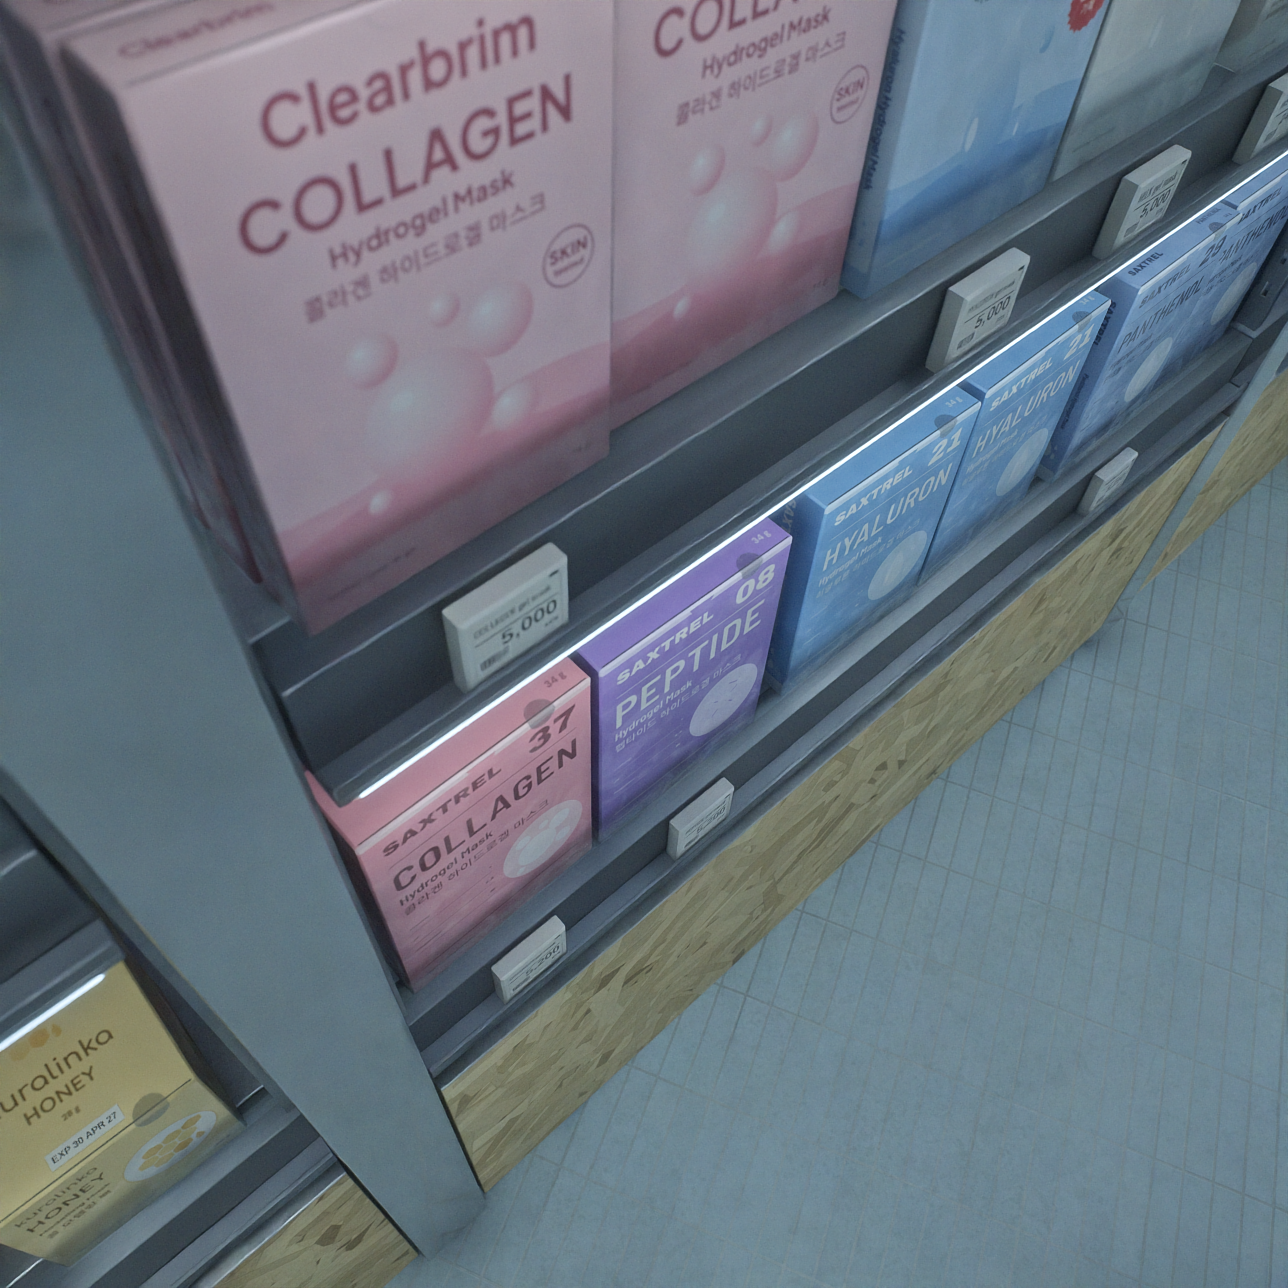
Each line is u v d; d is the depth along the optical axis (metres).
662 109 0.323
